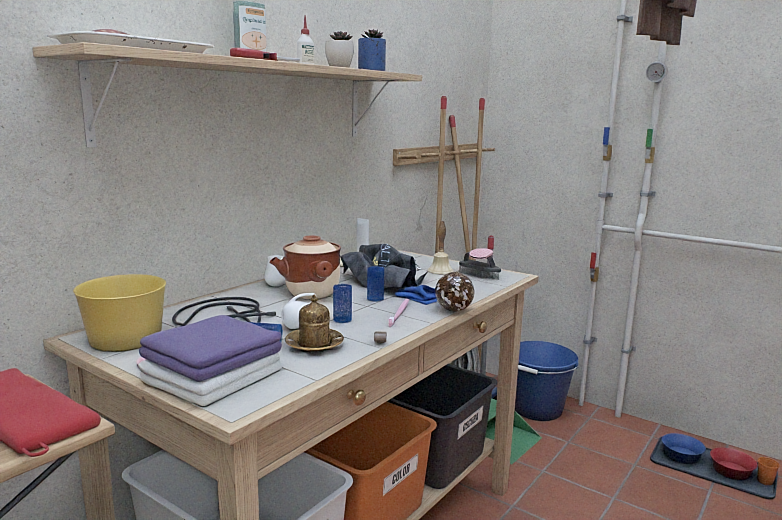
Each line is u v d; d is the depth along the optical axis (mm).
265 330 1166
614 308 2549
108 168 1367
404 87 2210
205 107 1546
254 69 1472
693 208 2297
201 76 1522
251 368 1100
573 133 2517
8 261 1231
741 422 2334
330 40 1724
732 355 2310
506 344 1907
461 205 2520
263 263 1792
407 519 1649
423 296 1620
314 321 1245
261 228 1764
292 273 1579
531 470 2179
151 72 1413
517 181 2705
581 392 2648
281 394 1073
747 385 2297
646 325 2482
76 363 1227
